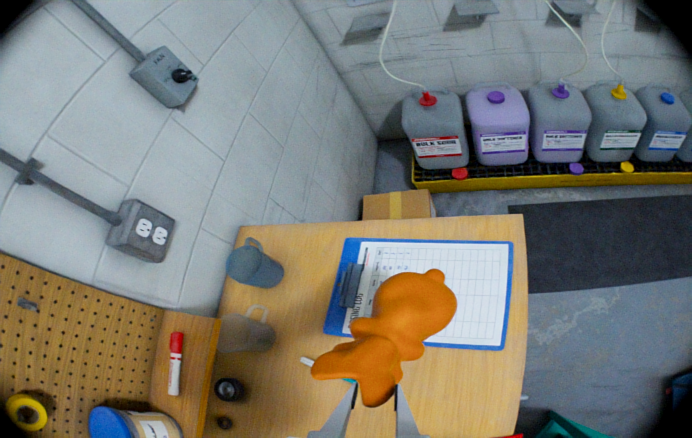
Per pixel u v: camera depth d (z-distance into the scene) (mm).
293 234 773
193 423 447
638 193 1288
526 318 514
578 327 1150
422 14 1117
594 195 1387
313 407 559
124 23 487
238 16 824
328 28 1253
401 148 1937
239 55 846
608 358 1023
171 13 595
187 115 688
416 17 1138
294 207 1105
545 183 1461
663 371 862
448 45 1259
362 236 709
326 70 1391
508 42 1166
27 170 349
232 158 835
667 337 931
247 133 892
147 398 497
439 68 1404
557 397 1033
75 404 359
